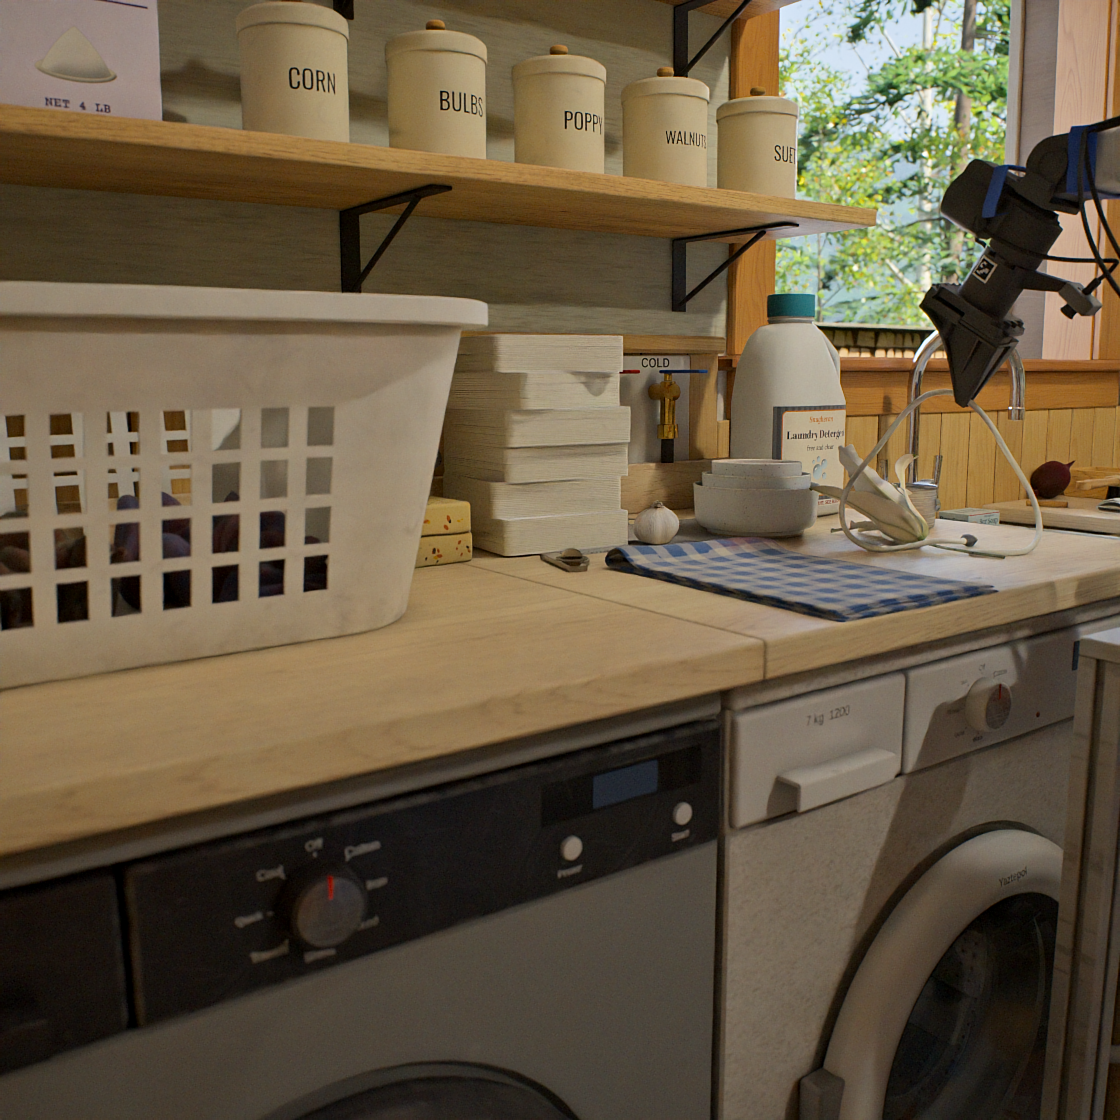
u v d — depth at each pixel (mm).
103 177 1065
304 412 771
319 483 1065
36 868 576
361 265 1326
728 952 905
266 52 1061
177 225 1195
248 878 645
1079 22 2240
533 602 966
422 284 1377
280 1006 672
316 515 1064
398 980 720
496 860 749
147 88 1006
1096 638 933
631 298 1571
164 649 758
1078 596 1080
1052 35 2309
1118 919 965
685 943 874
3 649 694
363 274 1285
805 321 1496
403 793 712
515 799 752
